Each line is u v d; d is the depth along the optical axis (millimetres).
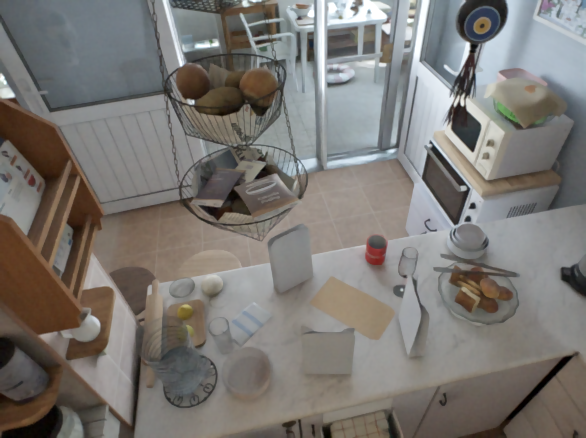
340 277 1494
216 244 2874
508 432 1771
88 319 851
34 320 739
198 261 1953
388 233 2878
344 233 2897
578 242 1566
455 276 1402
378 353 1269
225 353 1292
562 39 1825
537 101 1629
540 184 1908
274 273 1428
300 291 1455
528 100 1652
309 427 1286
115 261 2799
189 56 5226
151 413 1165
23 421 763
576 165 1871
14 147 776
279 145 3768
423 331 1166
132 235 2979
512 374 1341
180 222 3059
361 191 3230
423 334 1176
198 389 1210
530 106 1635
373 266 1525
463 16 679
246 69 5058
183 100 714
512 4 2094
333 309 1393
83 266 860
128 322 1271
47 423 850
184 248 2860
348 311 1384
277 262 1352
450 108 819
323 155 3375
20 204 734
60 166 836
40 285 679
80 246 856
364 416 1293
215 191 902
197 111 716
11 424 760
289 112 4214
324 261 1553
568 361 1431
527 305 1371
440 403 1369
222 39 5163
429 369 1224
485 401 1497
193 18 4922
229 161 1018
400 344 1288
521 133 1735
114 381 1087
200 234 2955
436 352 1262
